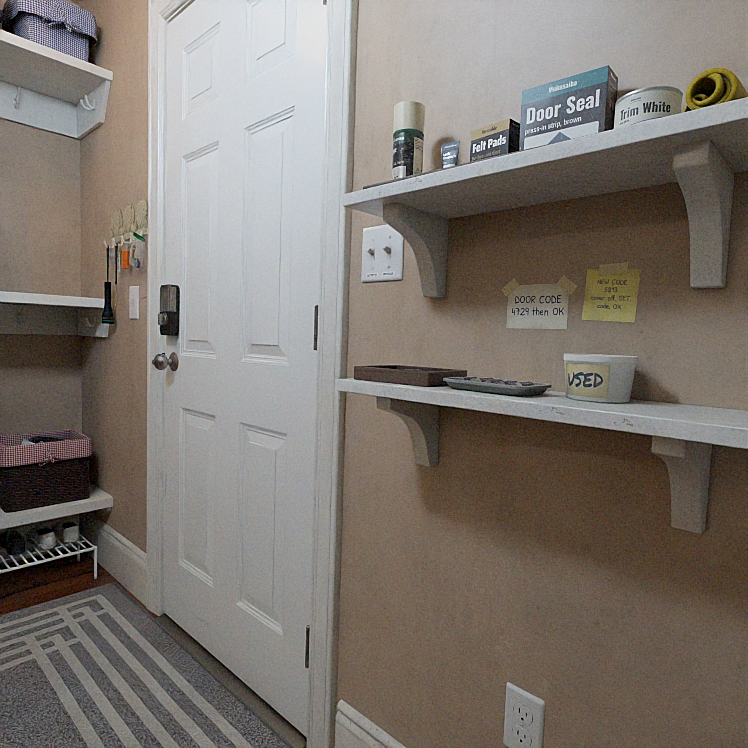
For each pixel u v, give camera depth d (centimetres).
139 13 185.0
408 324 102.9
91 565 222.8
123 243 200.8
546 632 84.5
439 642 99.7
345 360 115.2
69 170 229.3
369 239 108.9
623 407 63.9
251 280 141.7
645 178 68.6
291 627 132.5
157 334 179.2
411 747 105.4
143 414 192.2
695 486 64.8
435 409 96.8
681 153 56.8
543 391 75.1
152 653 162.3
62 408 234.3
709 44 66.8
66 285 231.8
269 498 137.8
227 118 146.7
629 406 65.1
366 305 110.8
